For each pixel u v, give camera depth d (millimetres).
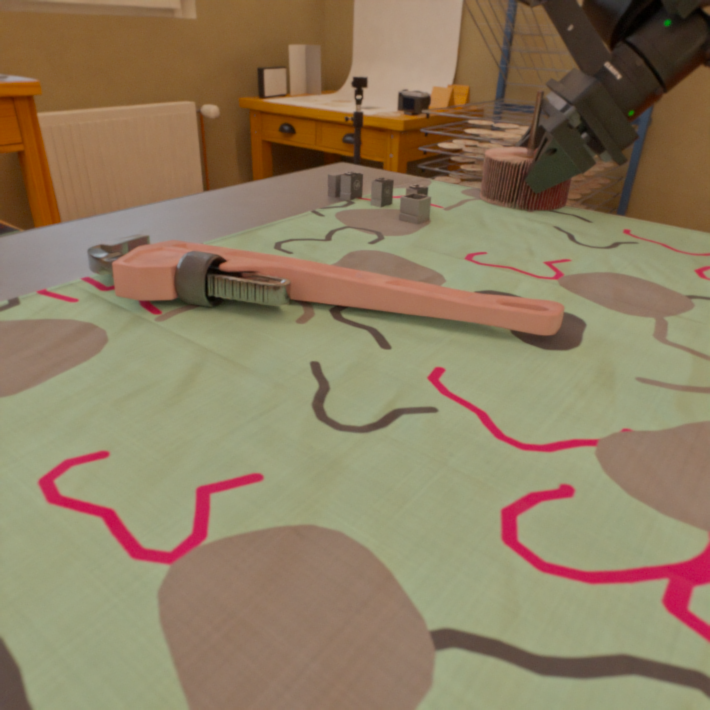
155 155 2345
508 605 161
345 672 143
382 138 2257
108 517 185
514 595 164
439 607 160
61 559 170
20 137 1490
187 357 275
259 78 2553
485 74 2540
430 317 321
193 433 224
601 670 146
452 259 404
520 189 513
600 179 2238
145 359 272
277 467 208
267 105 2509
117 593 161
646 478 210
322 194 553
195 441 220
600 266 401
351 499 196
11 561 169
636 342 303
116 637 149
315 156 3196
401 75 2746
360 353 283
